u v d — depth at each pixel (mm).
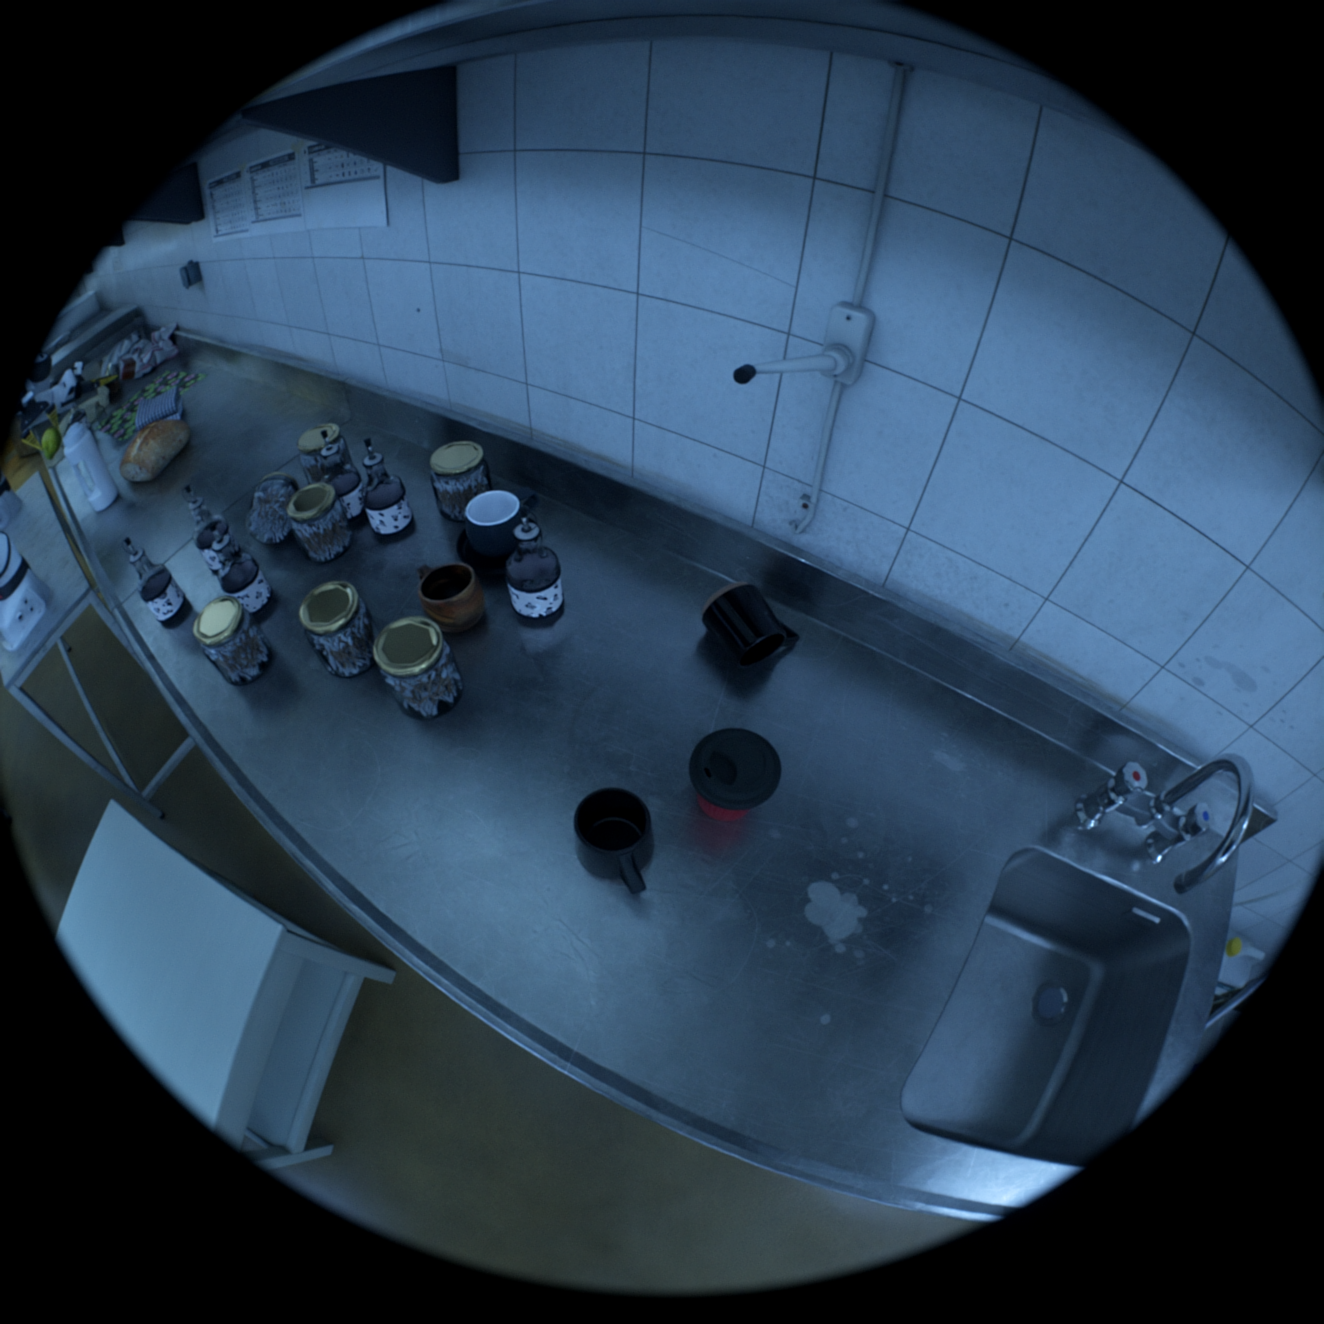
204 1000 651
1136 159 269
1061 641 696
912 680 817
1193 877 436
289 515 811
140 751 1524
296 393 1239
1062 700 707
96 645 1768
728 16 318
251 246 974
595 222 628
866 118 390
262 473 1050
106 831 796
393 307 915
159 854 801
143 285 1469
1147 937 637
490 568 892
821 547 828
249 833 1430
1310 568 391
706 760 615
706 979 565
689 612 871
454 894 604
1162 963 584
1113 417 474
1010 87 265
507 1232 815
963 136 356
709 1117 463
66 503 1006
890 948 586
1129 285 370
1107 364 441
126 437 1191
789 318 612
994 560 682
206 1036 608
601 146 538
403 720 735
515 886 617
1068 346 456
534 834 658
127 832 809
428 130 544
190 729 680
